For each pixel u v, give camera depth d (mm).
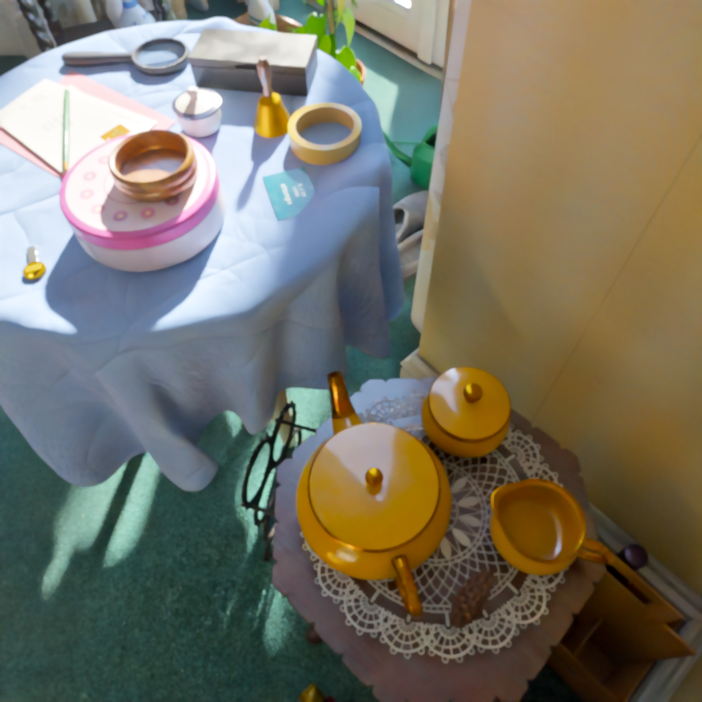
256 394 694
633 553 796
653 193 524
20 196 698
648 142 498
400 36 1956
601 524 944
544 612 561
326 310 677
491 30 549
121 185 589
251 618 1037
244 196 692
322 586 577
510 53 549
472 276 816
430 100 1836
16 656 1010
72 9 1861
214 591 1062
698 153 471
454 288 870
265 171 715
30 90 807
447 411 602
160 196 594
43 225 672
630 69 472
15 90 807
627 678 892
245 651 1008
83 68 839
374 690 529
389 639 551
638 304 616
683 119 464
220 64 773
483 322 866
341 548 536
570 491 625
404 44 1965
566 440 889
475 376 624
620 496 869
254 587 1065
